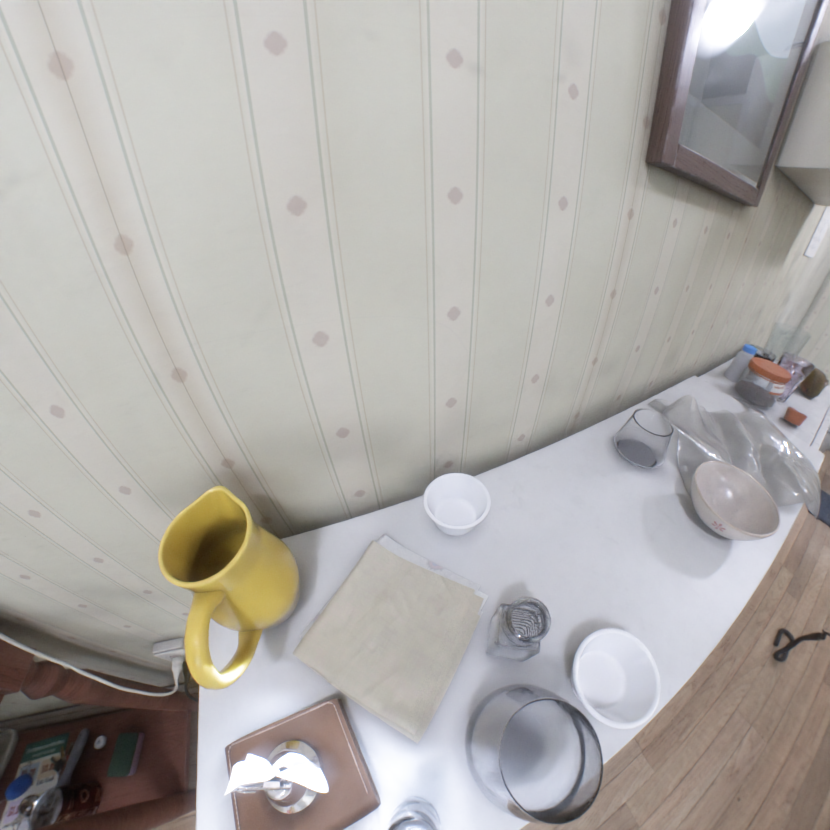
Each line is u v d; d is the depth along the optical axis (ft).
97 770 1.177
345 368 0.898
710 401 1.780
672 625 0.746
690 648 0.673
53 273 0.432
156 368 0.655
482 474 1.408
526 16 0.486
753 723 1.545
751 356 1.940
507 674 0.719
